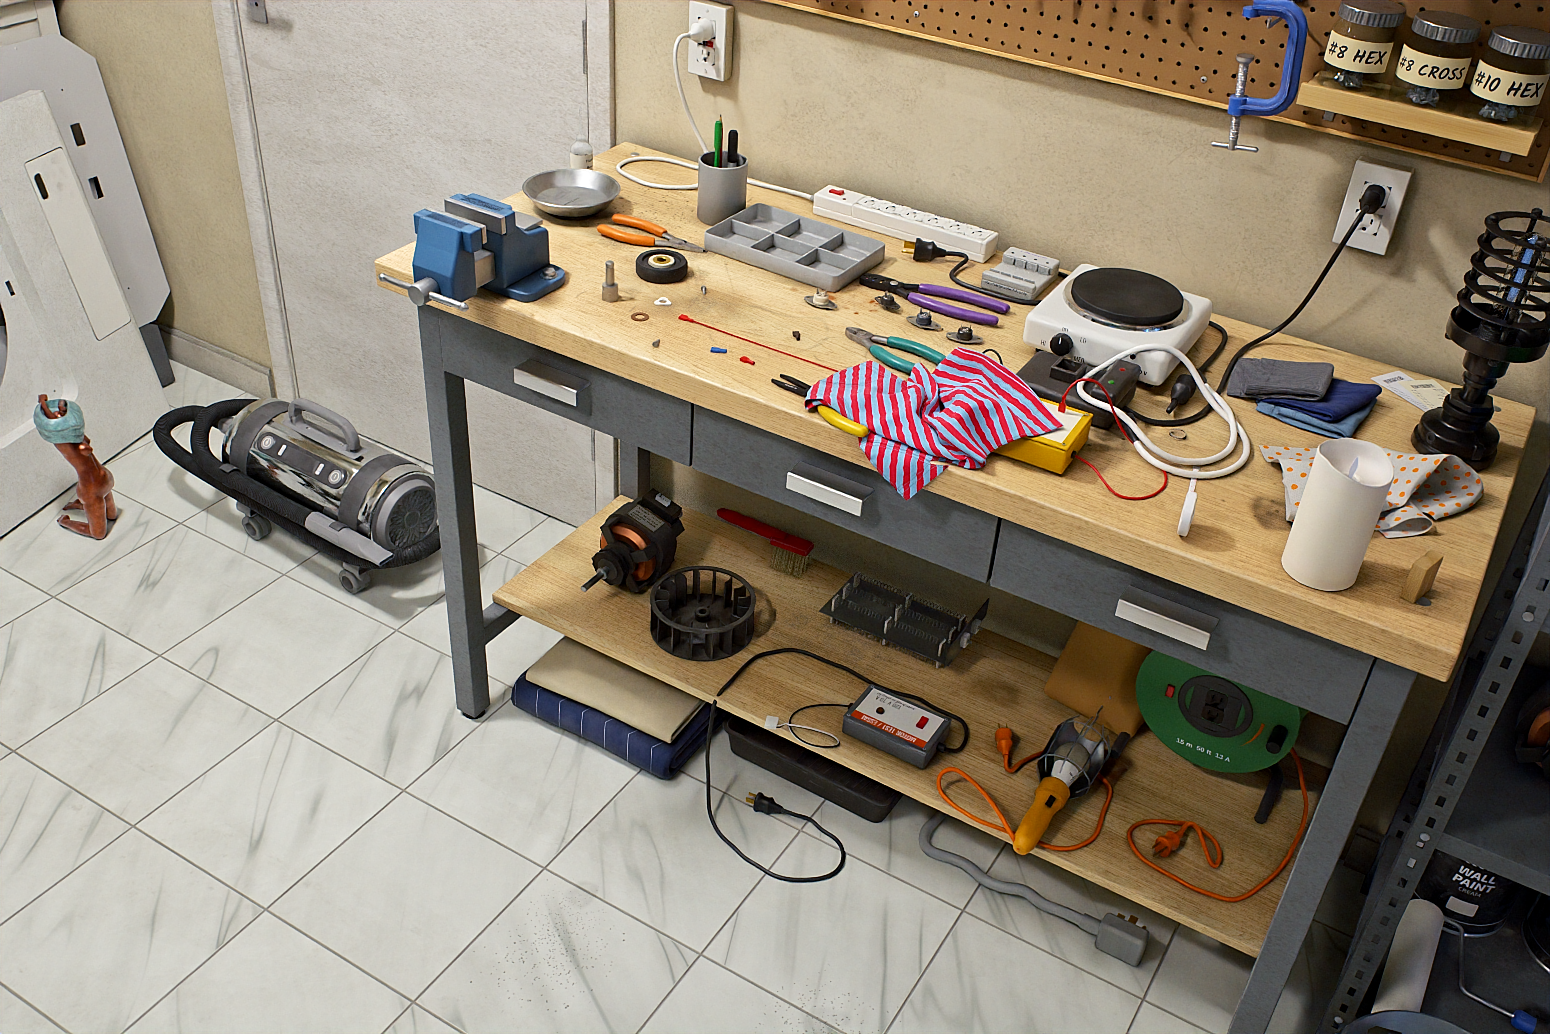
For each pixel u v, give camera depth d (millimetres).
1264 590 1540
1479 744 1698
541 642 2765
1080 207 2113
